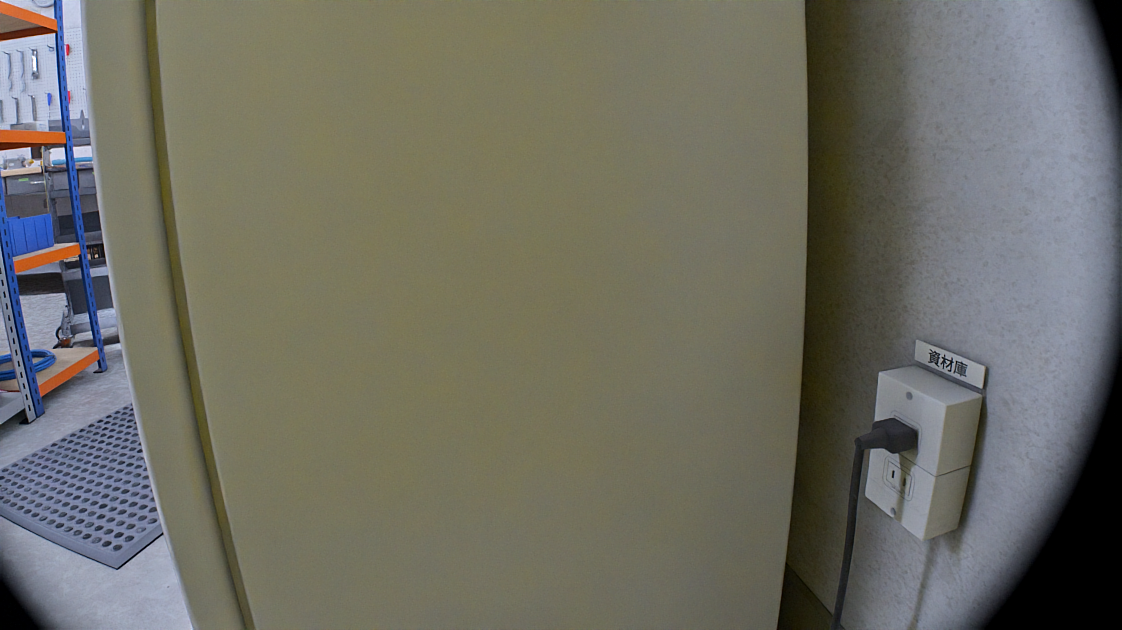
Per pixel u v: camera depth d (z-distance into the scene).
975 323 0.383
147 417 0.425
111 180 0.399
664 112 0.455
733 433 0.505
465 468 0.470
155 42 0.402
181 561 0.444
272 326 0.431
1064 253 0.307
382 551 0.469
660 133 0.457
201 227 0.414
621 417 0.485
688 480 0.504
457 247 0.445
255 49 0.403
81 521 1.071
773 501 0.523
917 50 0.420
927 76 0.413
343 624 0.473
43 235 1.836
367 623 0.477
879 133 0.473
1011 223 0.349
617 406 0.483
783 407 0.510
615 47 0.443
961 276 0.395
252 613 0.460
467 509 0.475
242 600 0.469
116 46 0.387
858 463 0.399
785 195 0.481
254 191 0.416
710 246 0.477
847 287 0.530
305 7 0.405
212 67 0.400
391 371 0.450
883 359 0.484
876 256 0.488
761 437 0.510
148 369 0.420
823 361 0.573
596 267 0.464
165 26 0.391
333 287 0.434
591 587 0.505
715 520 0.515
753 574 0.533
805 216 0.487
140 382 0.421
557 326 0.466
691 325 0.484
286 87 0.410
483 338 0.457
